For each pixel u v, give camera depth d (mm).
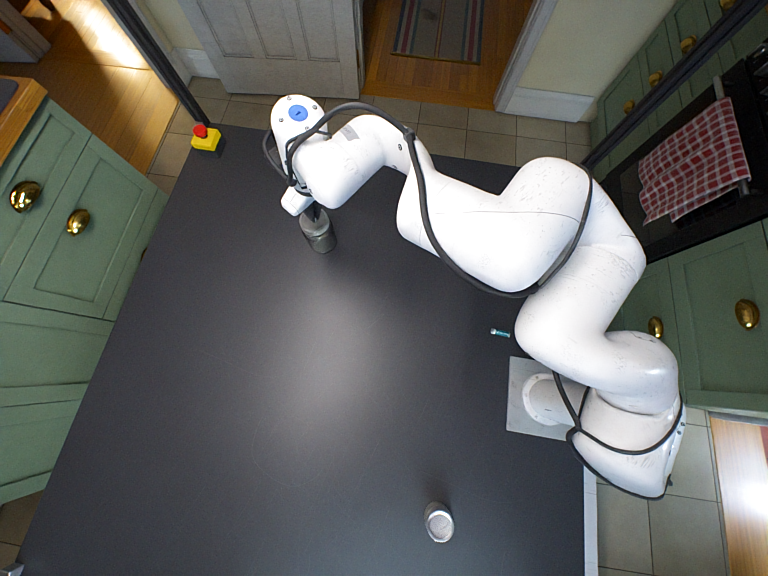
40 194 797
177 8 1566
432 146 1780
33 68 1963
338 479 653
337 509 637
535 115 1838
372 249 812
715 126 907
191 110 872
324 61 1655
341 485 650
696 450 1309
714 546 1204
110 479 651
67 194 863
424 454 668
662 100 604
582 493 646
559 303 288
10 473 826
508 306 768
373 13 2120
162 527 625
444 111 1859
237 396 702
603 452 334
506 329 750
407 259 804
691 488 1266
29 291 805
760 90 856
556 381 382
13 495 834
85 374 1005
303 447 671
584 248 304
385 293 777
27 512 1231
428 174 296
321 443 674
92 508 634
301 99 356
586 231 291
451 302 770
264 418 688
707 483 1271
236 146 911
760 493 1257
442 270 796
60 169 835
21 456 848
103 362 723
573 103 1724
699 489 1265
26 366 830
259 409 694
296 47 1589
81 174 892
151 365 722
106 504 637
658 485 322
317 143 357
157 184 1698
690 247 1038
